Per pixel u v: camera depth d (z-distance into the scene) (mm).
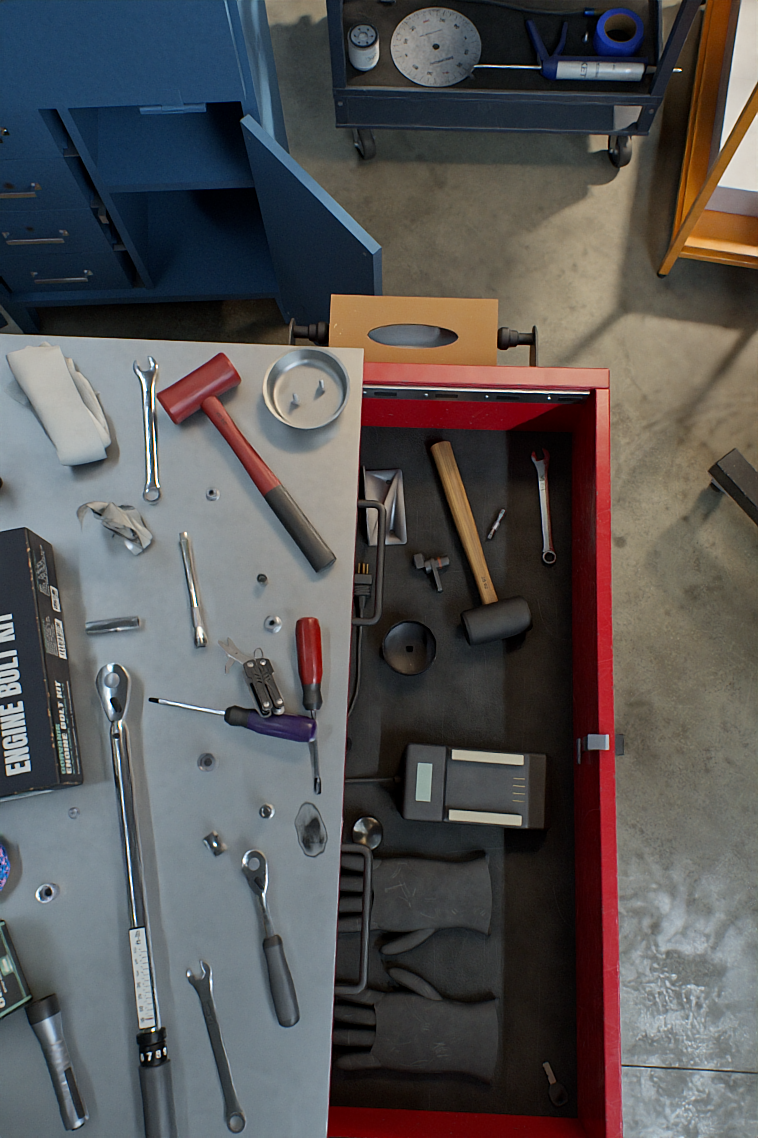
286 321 2567
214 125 2036
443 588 1438
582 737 1327
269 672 1179
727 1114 2155
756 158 2391
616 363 2546
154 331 2576
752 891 2256
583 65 2371
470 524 1427
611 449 2494
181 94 1684
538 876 1348
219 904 1145
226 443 1271
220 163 2016
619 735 1257
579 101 2408
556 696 1402
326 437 1272
